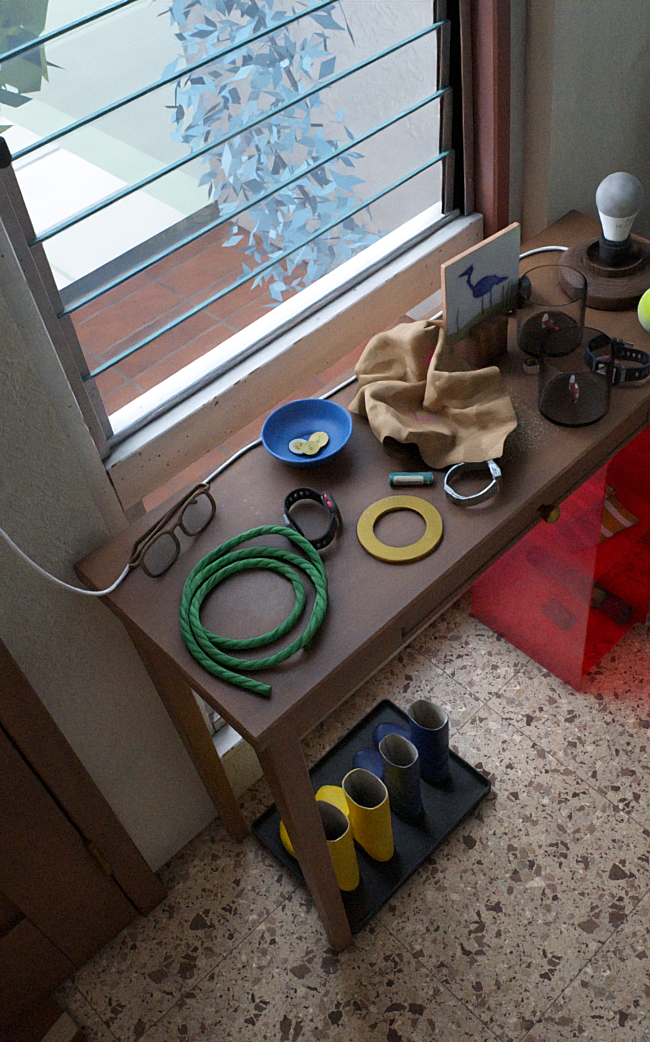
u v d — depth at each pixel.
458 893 1.552
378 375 1.229
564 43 1.285
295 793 1.103
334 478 1.157
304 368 1.322
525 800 1.640
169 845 1.617
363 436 1.199
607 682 1.768
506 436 1.172
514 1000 1.439
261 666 0.986
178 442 1.224
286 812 1.139
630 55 1.404
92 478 1.153
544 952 1.479
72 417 1.087
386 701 1.770
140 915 1.582
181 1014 1.475
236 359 1.261
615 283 1.293
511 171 1.422
